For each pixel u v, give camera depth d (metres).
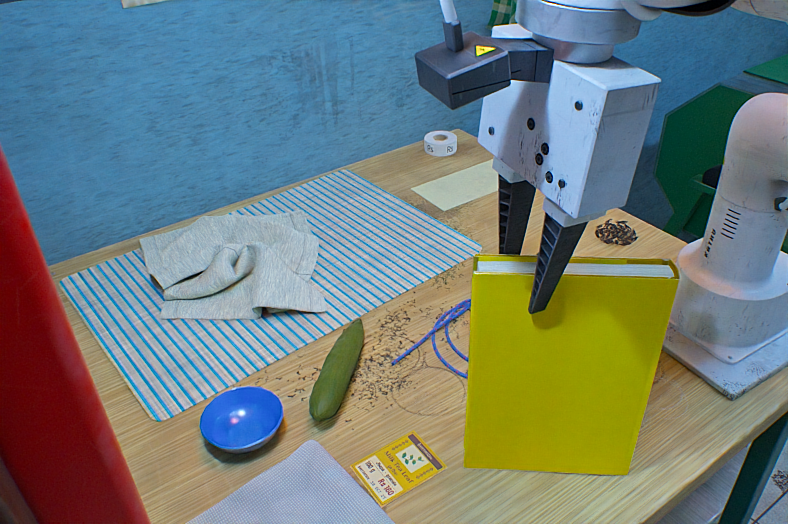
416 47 1.184
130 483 0.259
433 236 1.001
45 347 0.209
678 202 1.663
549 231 0.488
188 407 0.732
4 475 0.211
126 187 0.990
